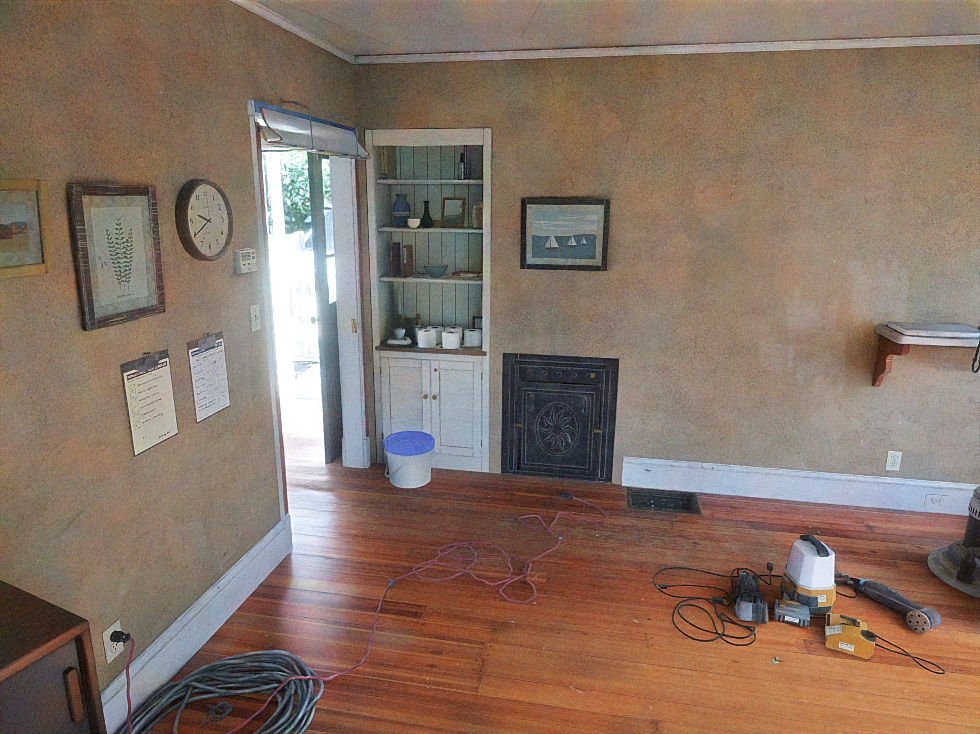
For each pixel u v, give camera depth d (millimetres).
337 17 2906
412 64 3623
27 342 1711
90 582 1970
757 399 3705
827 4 2658
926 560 3163
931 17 2833
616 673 2392
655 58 3382
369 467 4204
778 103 3324
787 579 2800
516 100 3563
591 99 3489
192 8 2290
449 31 3134
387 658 2460
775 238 3481
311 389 5890
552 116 3548
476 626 2649
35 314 1730
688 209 3529
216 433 2570
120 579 2093
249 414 2802
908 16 2821
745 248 3522
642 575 3018
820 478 3727
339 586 2914
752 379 3683
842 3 2643
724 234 3525
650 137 3479
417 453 3840
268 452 2979
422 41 3338
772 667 2429
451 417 4106
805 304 3532
